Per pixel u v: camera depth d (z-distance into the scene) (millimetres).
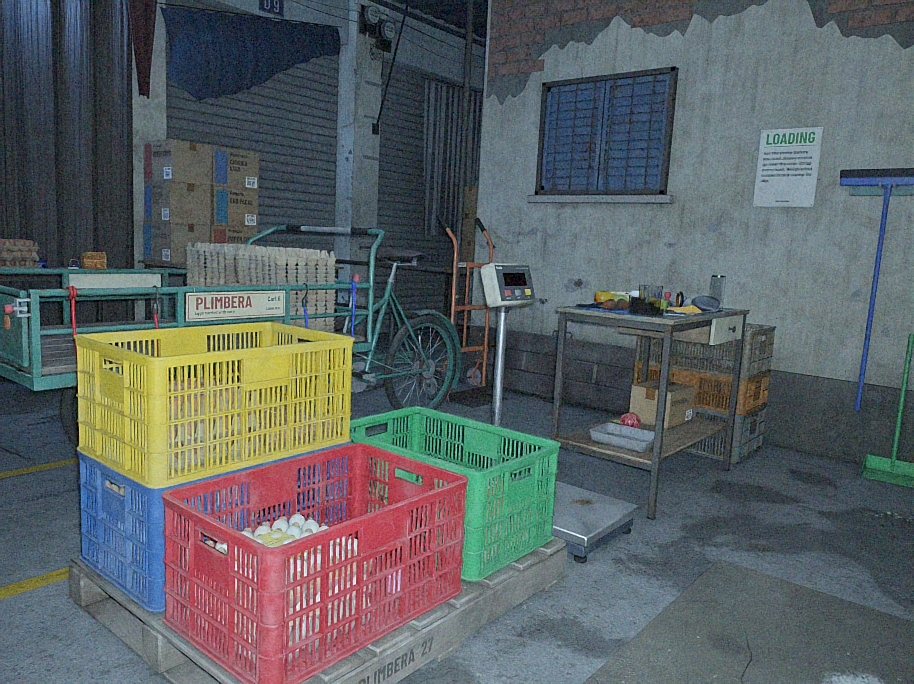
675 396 3199
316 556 1390
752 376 3454
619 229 4320
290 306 2842
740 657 1794
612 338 4408
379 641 1562
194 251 3133
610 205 4346
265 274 2826
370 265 2955
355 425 2245
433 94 6864
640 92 4146
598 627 1909
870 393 3518
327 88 6280
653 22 4078
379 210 6967
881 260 3443
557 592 2089
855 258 3514
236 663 1408
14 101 4144
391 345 3771
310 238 6352
